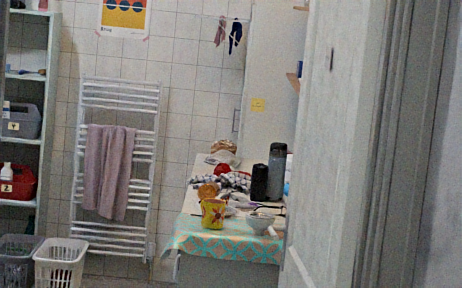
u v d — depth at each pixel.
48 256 5.643
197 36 5.851
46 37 5.860
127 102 5.814
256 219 3.627
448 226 2.211
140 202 5.904
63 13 5.837
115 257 6.060
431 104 2.148
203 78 5.888
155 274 6.074
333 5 2.741
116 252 5.959
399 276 2.213
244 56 5.866
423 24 2.130
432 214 2.207
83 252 5.444
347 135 2.376
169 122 5.930
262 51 5.383
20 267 5.778
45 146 5.720
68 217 6.024
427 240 2.216
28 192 5.756
